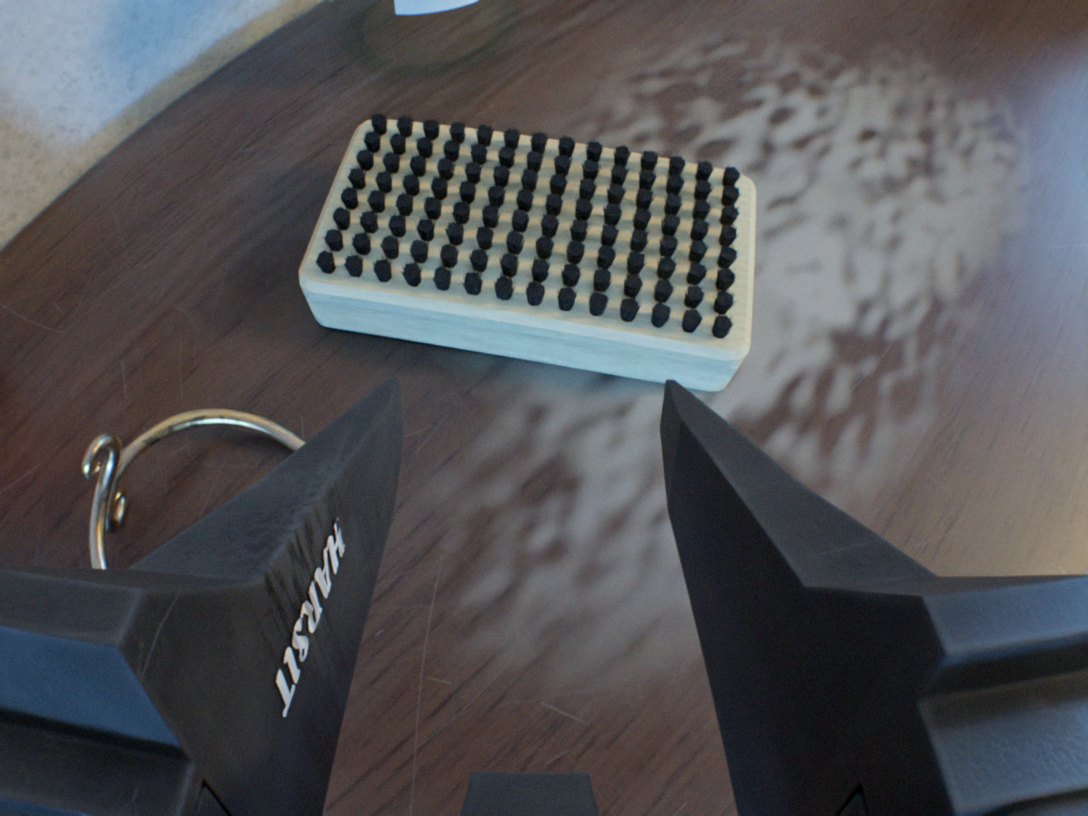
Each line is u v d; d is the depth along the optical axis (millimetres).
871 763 58
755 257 228
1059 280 233
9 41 197
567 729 175
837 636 67
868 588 65
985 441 208
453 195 205
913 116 259
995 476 204
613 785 170
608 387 210
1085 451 208
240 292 218
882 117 257
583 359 207
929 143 254
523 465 201
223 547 78
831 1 285
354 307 203
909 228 236
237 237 226
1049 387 216
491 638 183
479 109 248
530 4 272
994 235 239
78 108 240
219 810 61
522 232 201
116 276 220
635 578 190
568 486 199
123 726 54
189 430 201
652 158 206
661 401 208
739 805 93
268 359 210
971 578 66
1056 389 216
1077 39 295
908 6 290
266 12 284
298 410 204
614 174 204
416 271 189
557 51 261
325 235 199
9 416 200
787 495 91
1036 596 52
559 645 183
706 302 195
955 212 241
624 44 264
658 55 263
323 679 93
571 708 177
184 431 201
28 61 208
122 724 54
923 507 199
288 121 245
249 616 71
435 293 193
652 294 195
